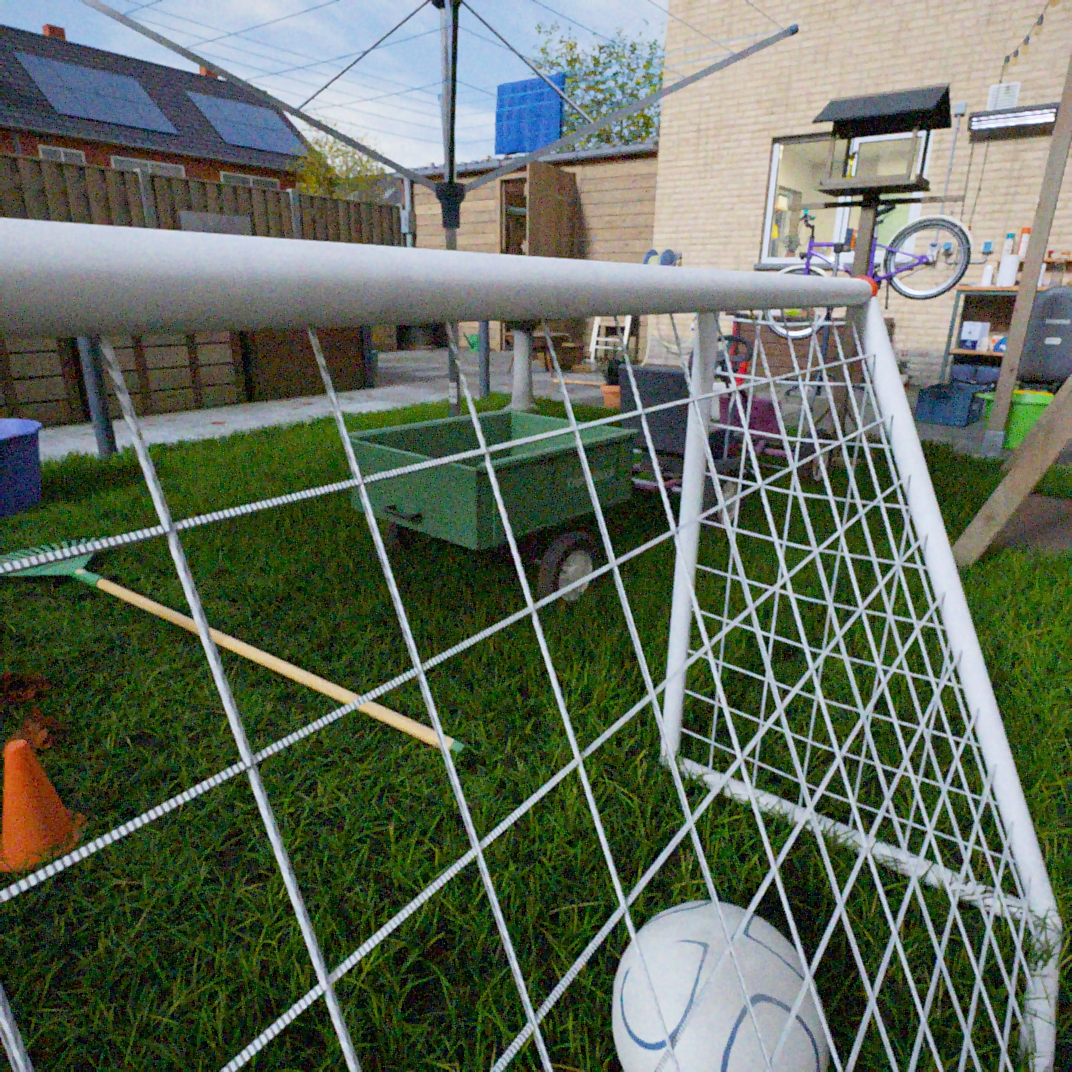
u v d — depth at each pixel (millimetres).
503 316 360
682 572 1136
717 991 655
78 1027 819
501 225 9005
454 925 953
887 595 1905
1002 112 5657
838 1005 857
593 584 1895
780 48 6637
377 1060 788
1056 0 5458
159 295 221
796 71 6606
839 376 3386
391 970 872
